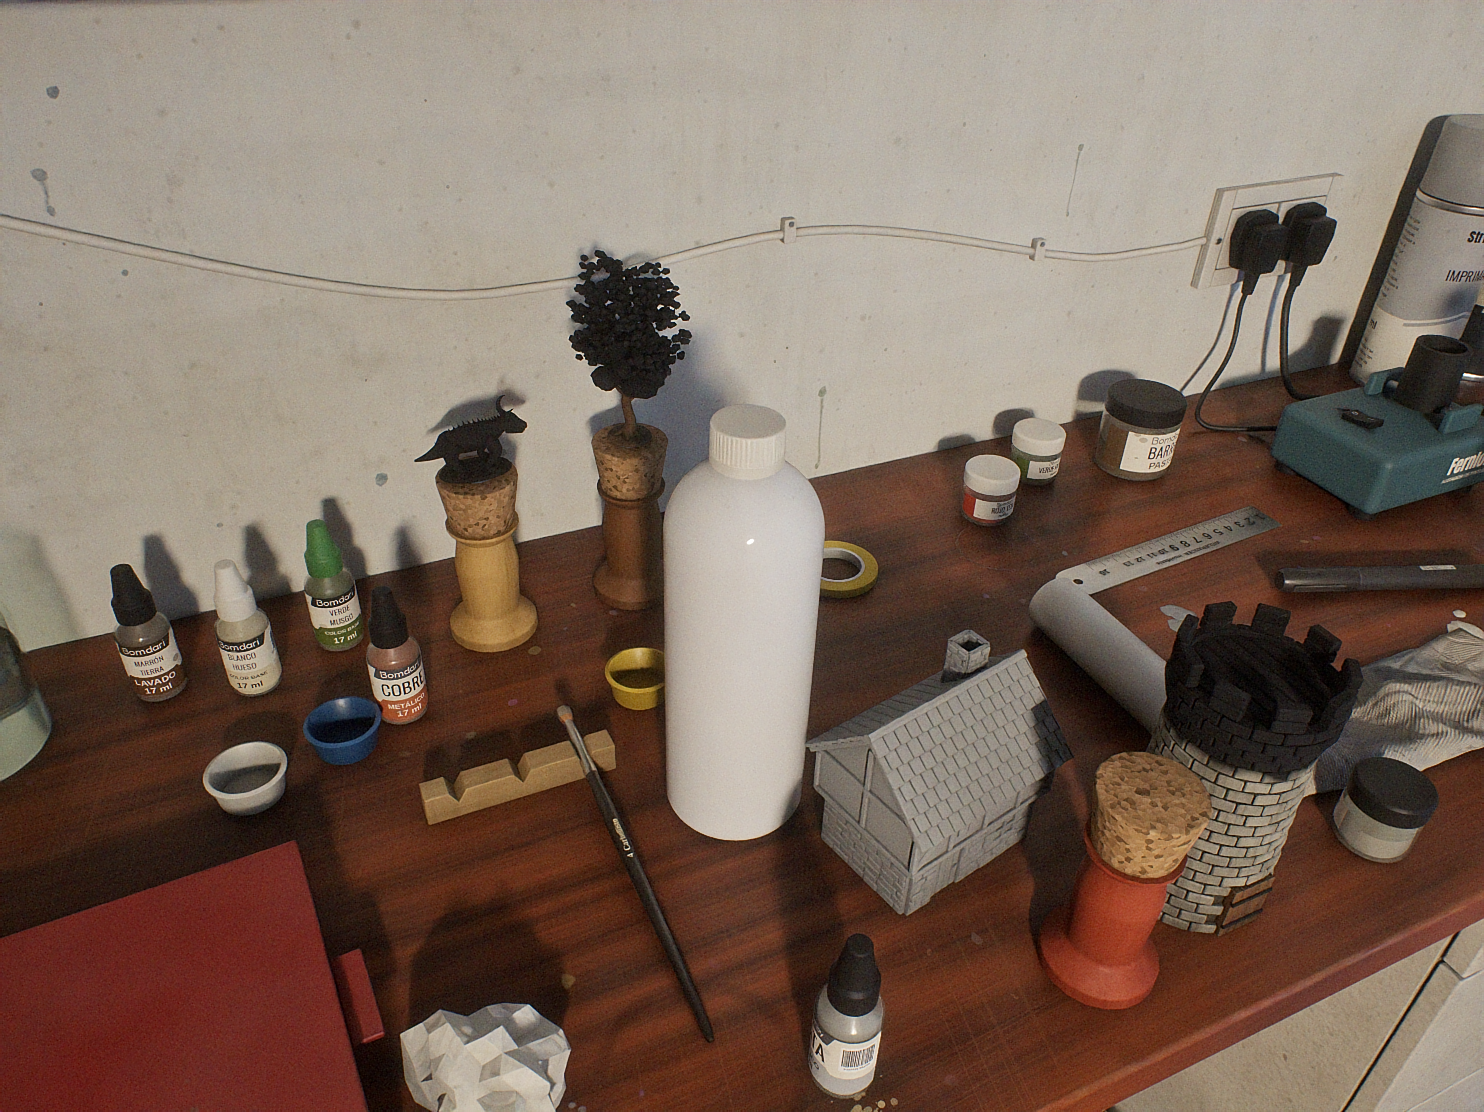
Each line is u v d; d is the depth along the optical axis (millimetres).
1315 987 461
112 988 407
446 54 531
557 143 576
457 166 561
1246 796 430
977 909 480
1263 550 712
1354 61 779
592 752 528
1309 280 883
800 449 754
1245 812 434
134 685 562
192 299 541
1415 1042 757
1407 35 787
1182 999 447
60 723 555
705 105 598
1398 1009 762
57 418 544
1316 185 816
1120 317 816
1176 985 452
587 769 521
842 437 764
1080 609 604
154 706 566
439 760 542
